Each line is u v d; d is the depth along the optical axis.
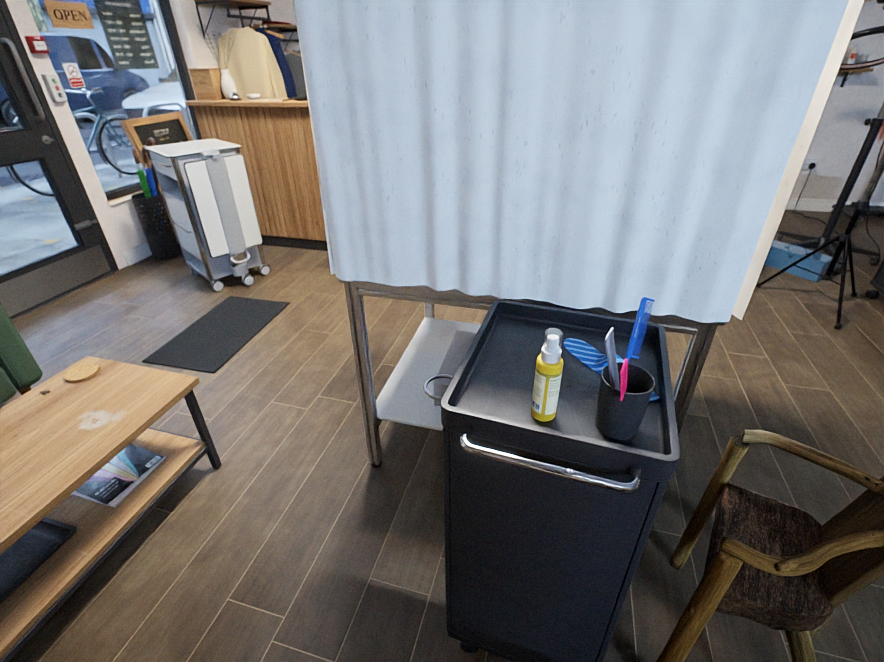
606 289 1.096
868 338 2.432
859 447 1.778
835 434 1.839
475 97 0.953
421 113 1.009
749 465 1.709
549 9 0.851
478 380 0.857
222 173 2.669
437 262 1.173
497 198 1.052
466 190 1.062
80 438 1.300
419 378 1.821
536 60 0.893
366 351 1.471
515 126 0.958
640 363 0.894
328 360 2.333
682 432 1.860
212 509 1.577
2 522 1.070
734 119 0.862
